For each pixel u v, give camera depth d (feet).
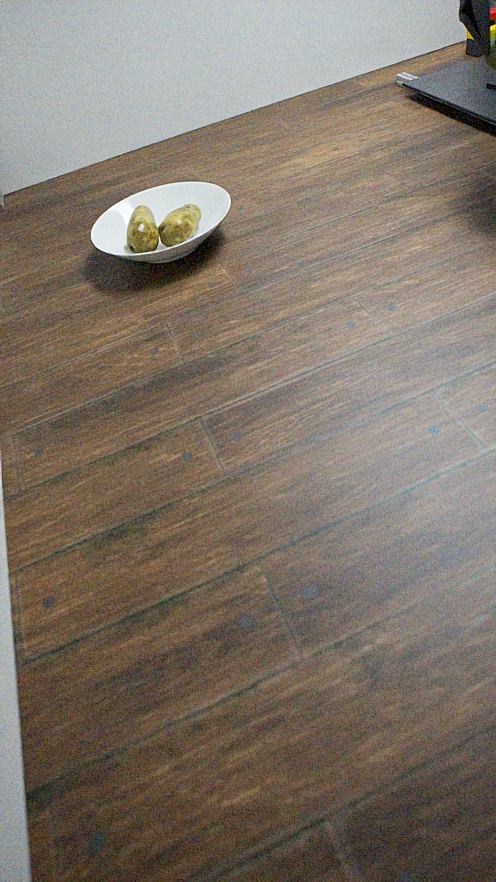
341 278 2.426
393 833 1.099
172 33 3.598
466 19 2.291
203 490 1.772
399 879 1.050
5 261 3.127
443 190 2.795
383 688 1.285
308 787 1.178
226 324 2.346
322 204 2.913
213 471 1.818
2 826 1.133
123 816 1.200
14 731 1.335
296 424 1.893
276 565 1.549
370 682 1.299
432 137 3.242
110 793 1.235
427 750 1.185
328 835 1.115
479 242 2.431
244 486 1.755
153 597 1.548
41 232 3.302
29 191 3.792
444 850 1.067
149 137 3.952
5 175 3.759
